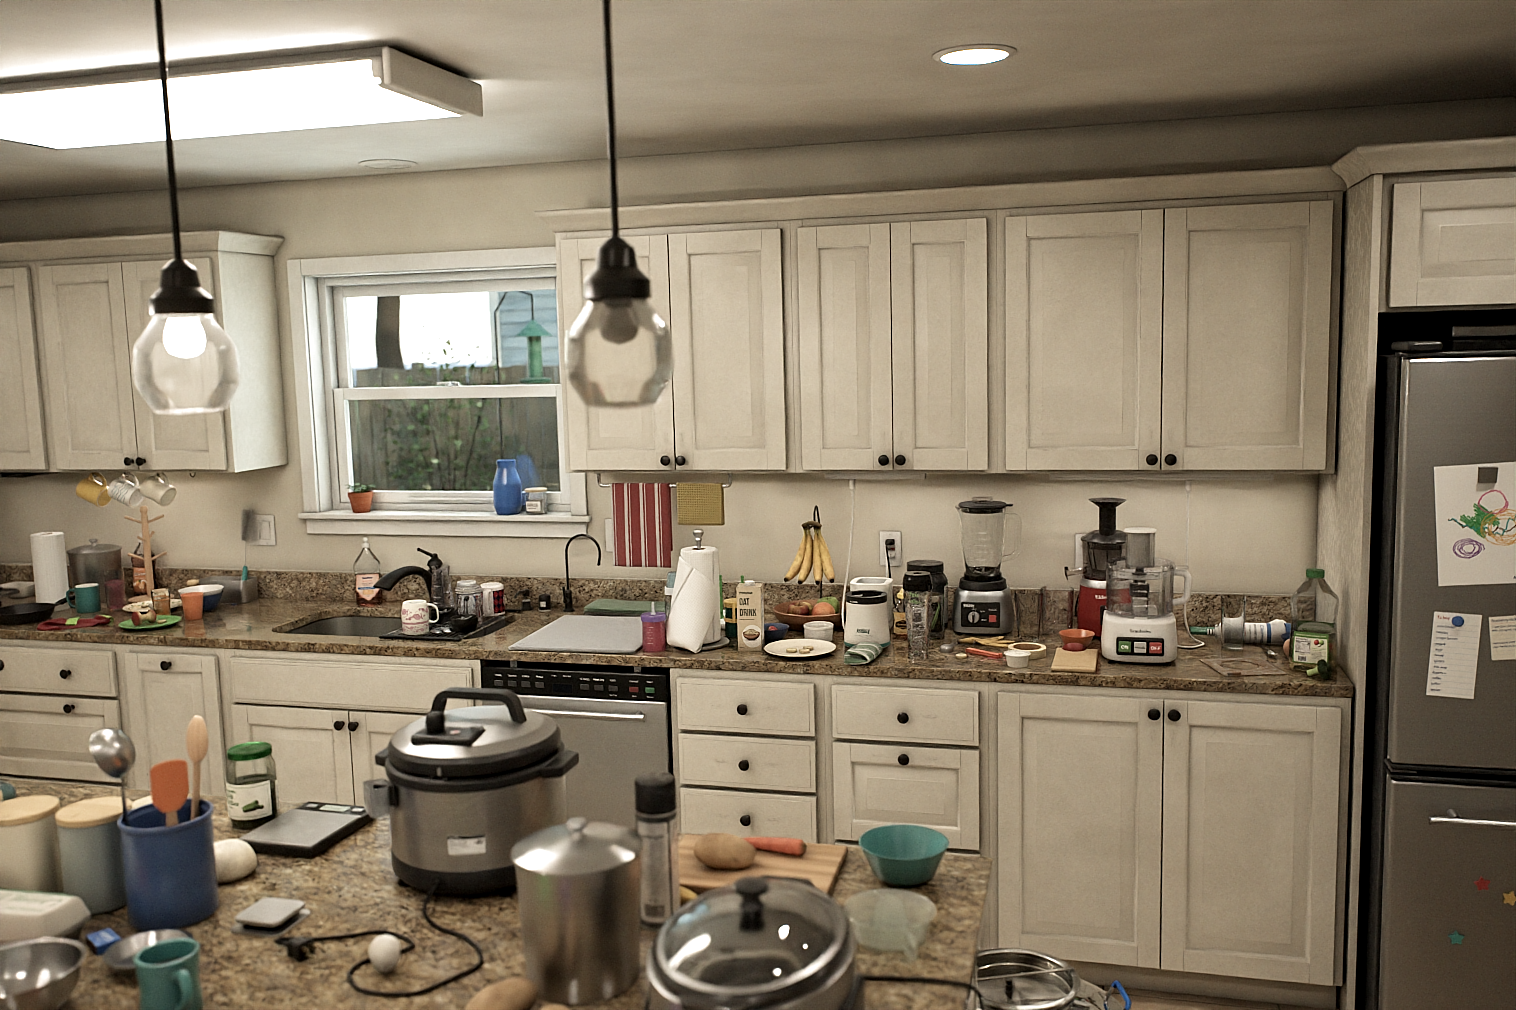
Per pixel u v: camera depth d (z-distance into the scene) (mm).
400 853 2121
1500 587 2909
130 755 2023
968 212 3636
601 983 1747
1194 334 3503
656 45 2651
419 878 2090
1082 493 3952
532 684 3798
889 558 4132
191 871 2013
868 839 2161
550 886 1717
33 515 5029
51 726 4302
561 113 3384
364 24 2420
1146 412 3557
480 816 2063
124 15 2313
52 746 4312
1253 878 3317
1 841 2066
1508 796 2959
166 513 4861
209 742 4137
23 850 2075
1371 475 3121
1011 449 3668
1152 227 3492
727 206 3778
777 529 4227
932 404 3712
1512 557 2894
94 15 2308
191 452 4408
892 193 3640
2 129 2936
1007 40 2689
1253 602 3840
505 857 2085
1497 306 3021
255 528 4756
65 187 4553
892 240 3683
